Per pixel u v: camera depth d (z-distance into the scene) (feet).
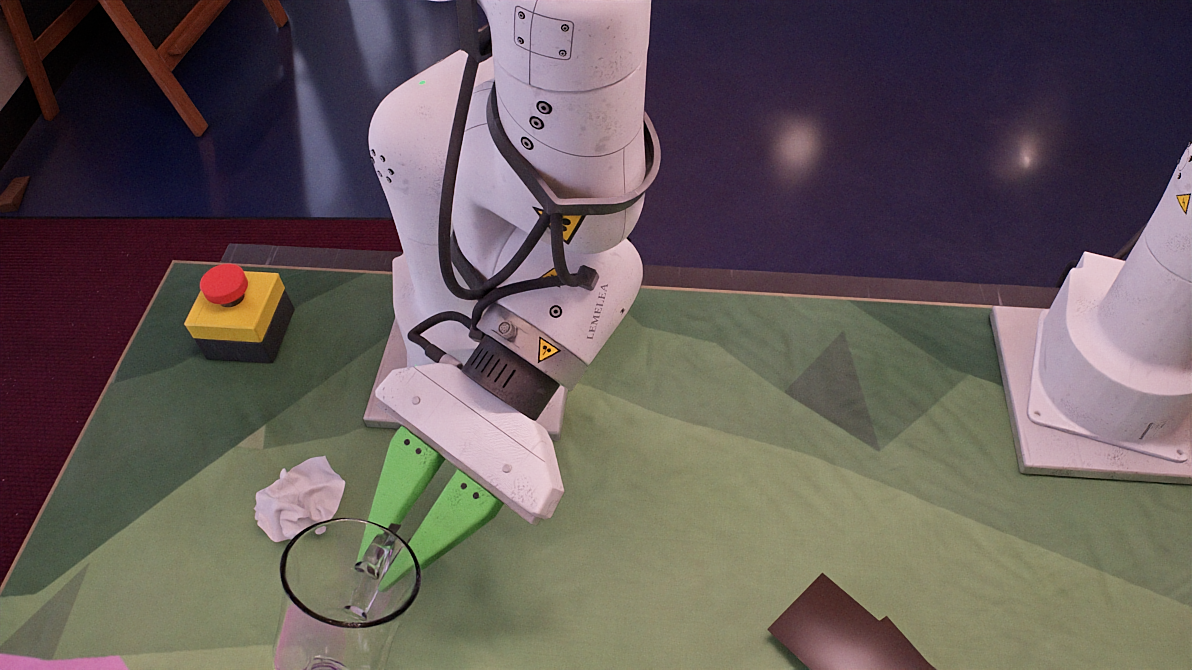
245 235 6.787
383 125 1.995
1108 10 8.238
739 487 2.469
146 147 7.518
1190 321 2.136
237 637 2.258
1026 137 7.176
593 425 2.610
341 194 7.056
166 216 6.984
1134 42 7.921
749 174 7.019
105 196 7.159
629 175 1.641
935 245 6.487
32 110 7.764
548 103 1.454
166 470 2.568
